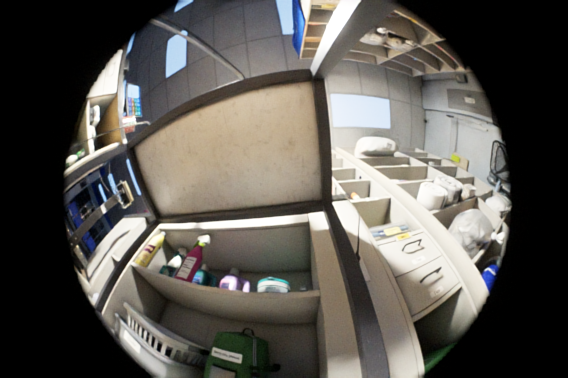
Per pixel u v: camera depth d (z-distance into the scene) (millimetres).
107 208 427
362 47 928
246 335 361
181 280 372
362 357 104
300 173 480
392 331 170
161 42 895
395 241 464
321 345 273
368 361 89
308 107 375
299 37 876
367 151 1290
